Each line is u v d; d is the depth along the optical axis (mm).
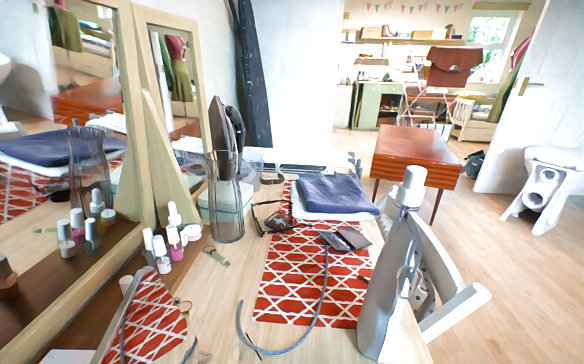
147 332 222
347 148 3855
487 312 1308
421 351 372
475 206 2327
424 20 4458
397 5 4391
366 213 682
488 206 2334
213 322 404
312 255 551
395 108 4675
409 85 3471
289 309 428
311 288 470
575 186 1842
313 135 1668
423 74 3252
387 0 4370
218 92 1053
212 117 781
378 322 319
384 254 309
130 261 492
